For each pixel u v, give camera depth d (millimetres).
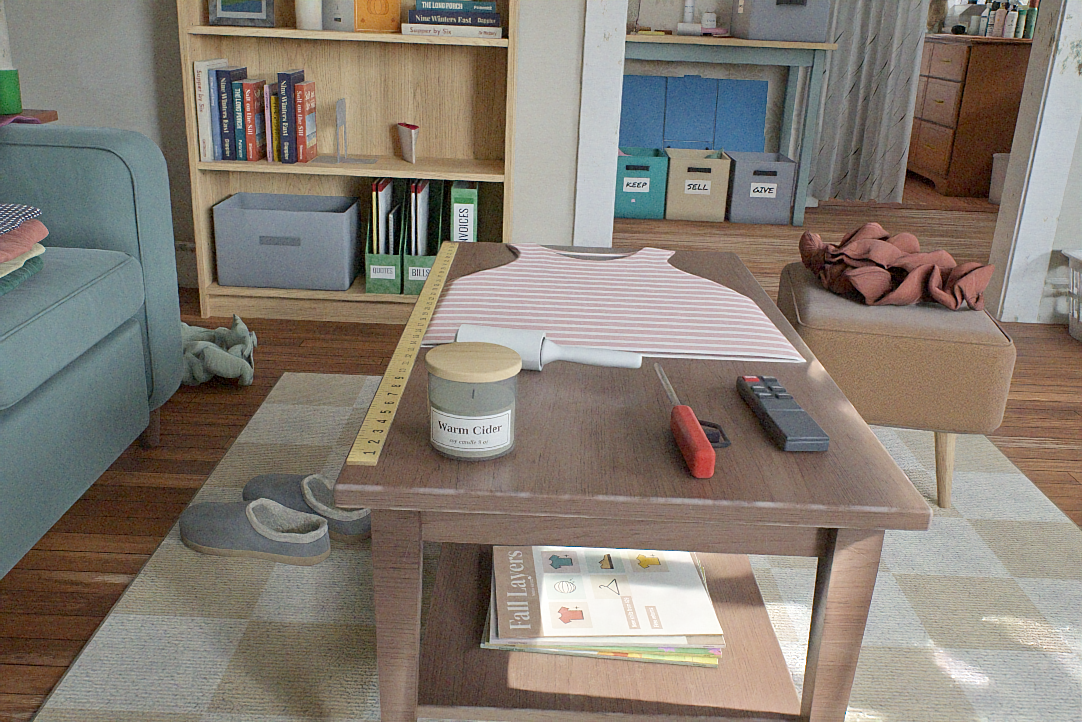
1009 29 4877
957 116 5039
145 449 1937
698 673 1118
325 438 2005
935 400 1708
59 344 1392
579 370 1202
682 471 949
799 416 1042
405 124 2792
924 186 5451
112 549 1587
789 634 1432
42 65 2809
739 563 1345
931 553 1667
